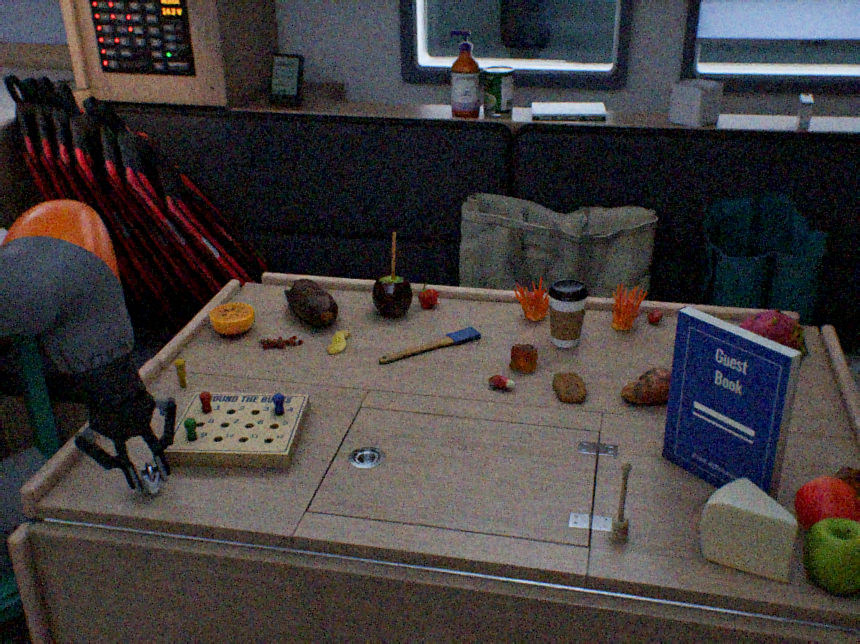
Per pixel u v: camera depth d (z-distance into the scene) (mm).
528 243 1991
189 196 2249
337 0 2671
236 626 1240
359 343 1640
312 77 2784
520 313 1738
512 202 2160
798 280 1776
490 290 1787
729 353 1179
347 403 1462
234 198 2470
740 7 2451
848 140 2125
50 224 1133
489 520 1205
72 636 1312
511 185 2321
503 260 2021
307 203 2432
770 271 1809
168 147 2457
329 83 2766
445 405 1453
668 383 1428
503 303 1778
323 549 1182
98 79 2491
